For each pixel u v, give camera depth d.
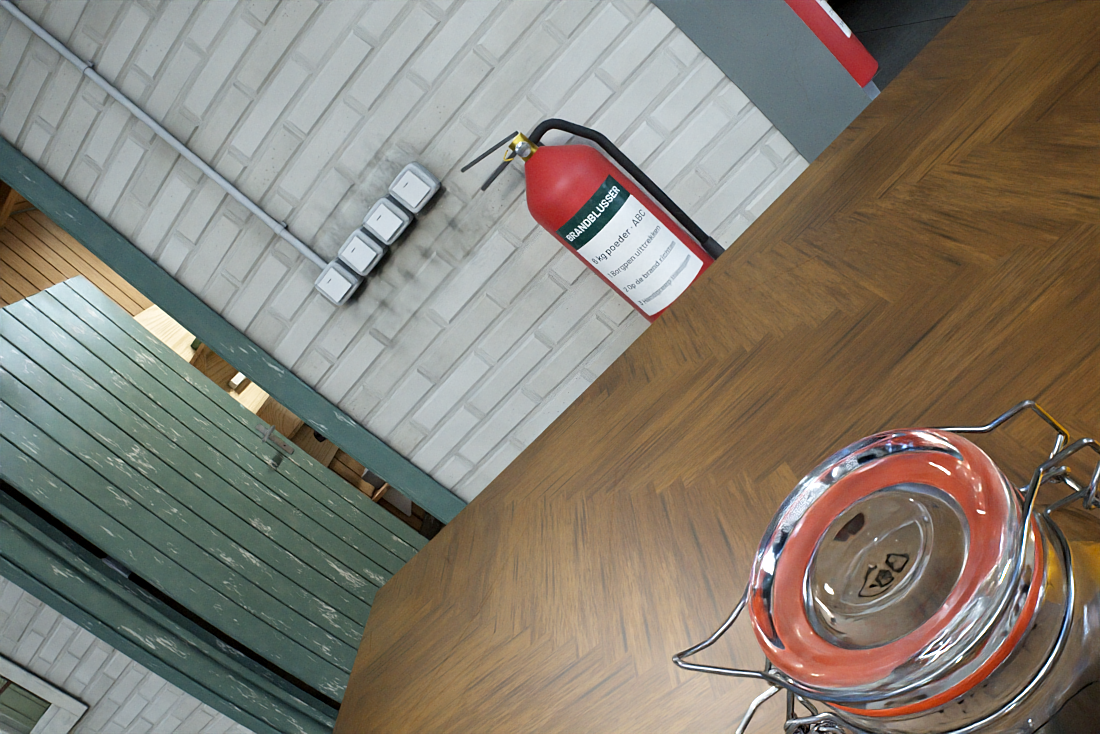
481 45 1.079
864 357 0.359
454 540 0.704
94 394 2.118
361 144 1.147
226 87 1.109
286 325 1.292
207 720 1.814
